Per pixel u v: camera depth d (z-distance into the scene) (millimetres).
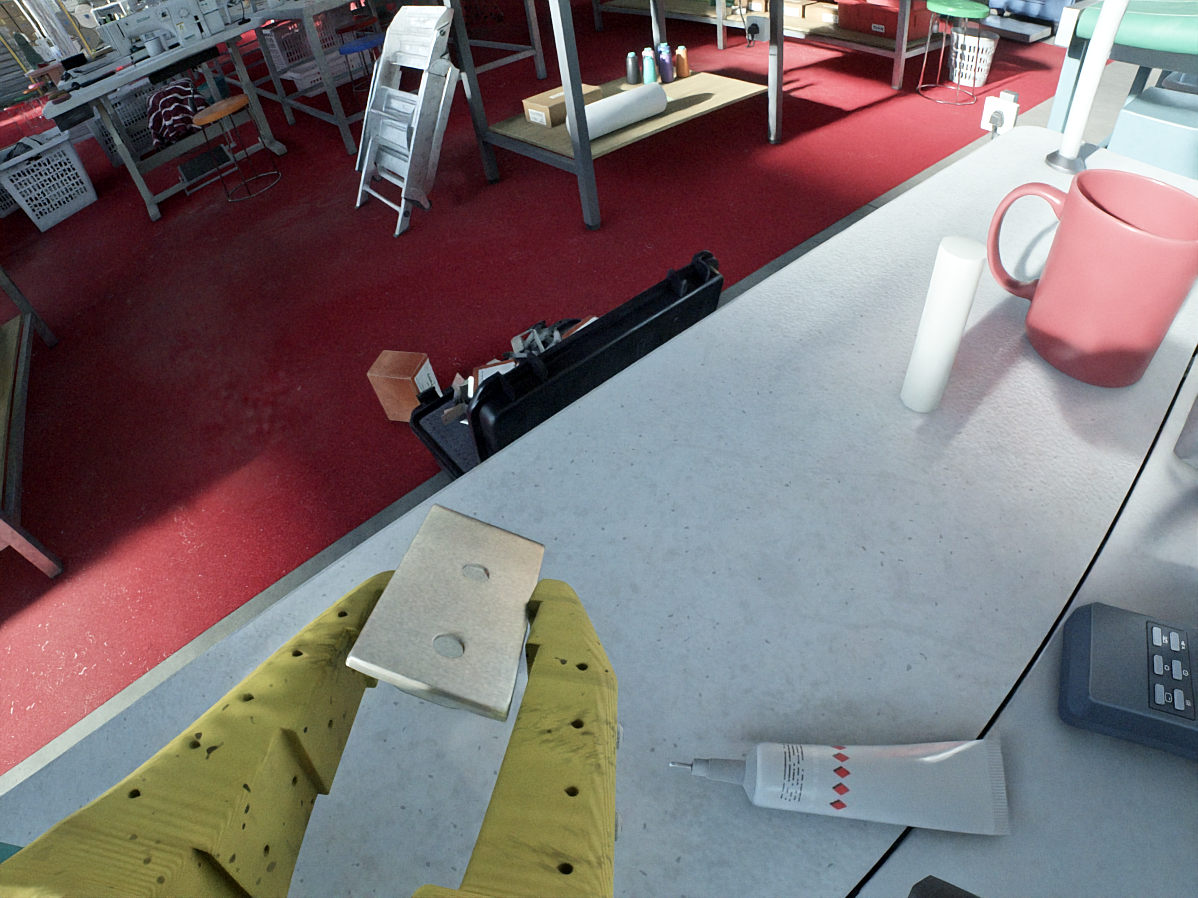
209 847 54
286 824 70
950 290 251
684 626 247
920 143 2240
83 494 1474
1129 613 195
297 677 80
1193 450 248
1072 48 1165
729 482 292
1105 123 2366
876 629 234
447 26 1814
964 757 188
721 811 198
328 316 1857
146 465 1513
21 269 2914
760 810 196
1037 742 192
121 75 2391
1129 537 239
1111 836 165
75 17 12720
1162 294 249
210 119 2426
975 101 2556
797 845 186
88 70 3261
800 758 188
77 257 2787
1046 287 304
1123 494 254
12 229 3608
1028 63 3029
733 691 226
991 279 374
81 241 2961
